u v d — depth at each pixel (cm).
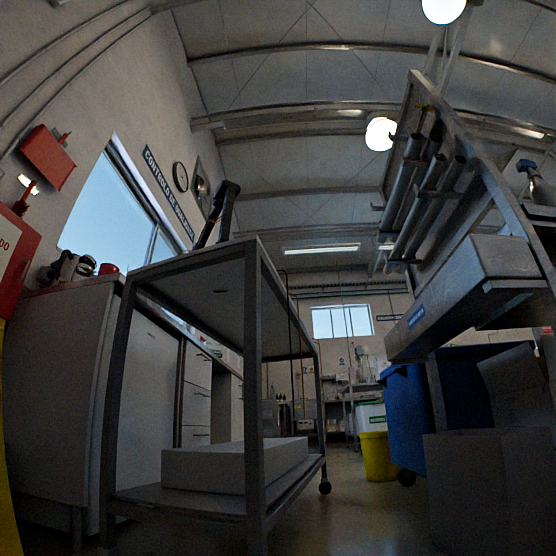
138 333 95.8
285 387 611.4
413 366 102.1
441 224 77.6
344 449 345.3
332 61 265.4
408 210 89.4
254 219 549.3
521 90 259.0
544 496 33.7
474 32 197.5
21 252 74.4
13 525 33.7
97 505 62.6
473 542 41.8
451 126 58.0
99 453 67.9
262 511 40.3
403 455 113.3
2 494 34.2
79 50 92.4
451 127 58.1
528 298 62.4
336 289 685.9
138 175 179.7
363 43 237.7
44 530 60.7
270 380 619.1
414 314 71.0
